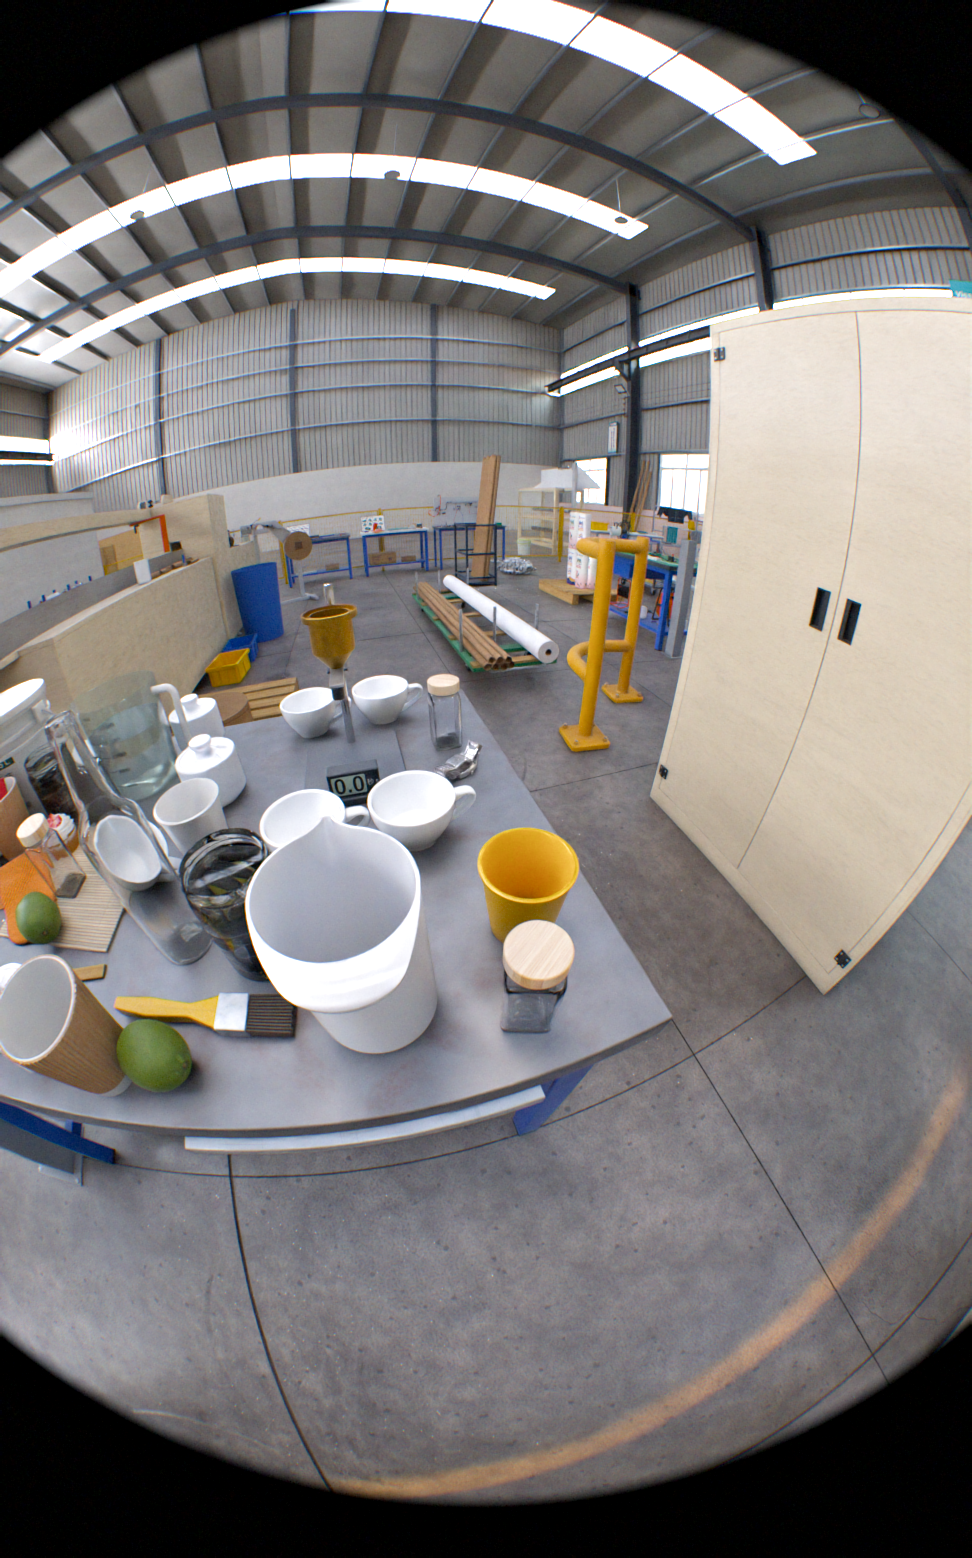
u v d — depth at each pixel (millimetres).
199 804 454
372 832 273
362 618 4560
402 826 431
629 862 1550
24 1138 302
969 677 505
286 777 603
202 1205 474
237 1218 477
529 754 2198
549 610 4760
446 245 7252
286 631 4292
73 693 1284
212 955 342
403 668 3221
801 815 1073
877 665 758
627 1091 834
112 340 6949
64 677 1223
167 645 2340
